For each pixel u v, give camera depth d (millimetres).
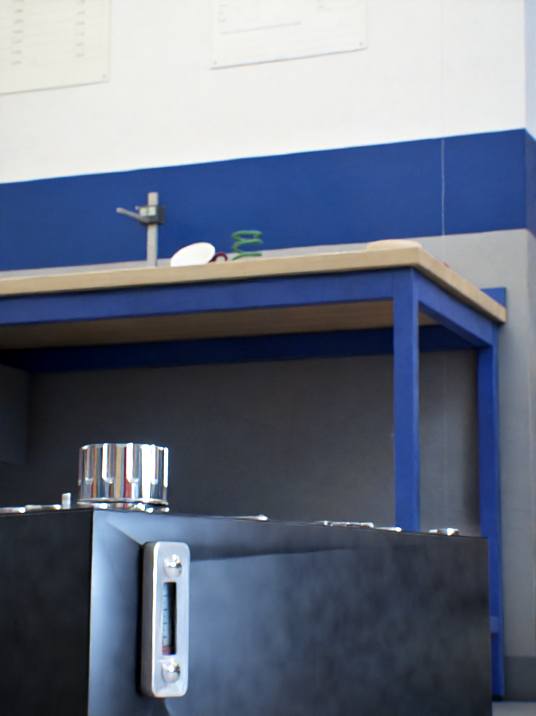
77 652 1211
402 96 4133
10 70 4568
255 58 4297
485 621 1556
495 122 4032
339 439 4053
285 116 4243
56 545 1242
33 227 4468
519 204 3978
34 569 1255
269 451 4116
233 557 1321
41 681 1233
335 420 4064
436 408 3975
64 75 4502
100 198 4406
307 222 4174
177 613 1254
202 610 1290
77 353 4313
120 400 4290
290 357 4092
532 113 4087
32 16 4568
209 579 1299
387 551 1463
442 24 4123
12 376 4254
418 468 3289
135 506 1297
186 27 4389
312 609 1383
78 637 1212
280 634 1351
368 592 1438
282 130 4240
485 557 1568
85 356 4303
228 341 4159
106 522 1227
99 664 1208
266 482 4106
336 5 4235
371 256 3342
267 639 1339
